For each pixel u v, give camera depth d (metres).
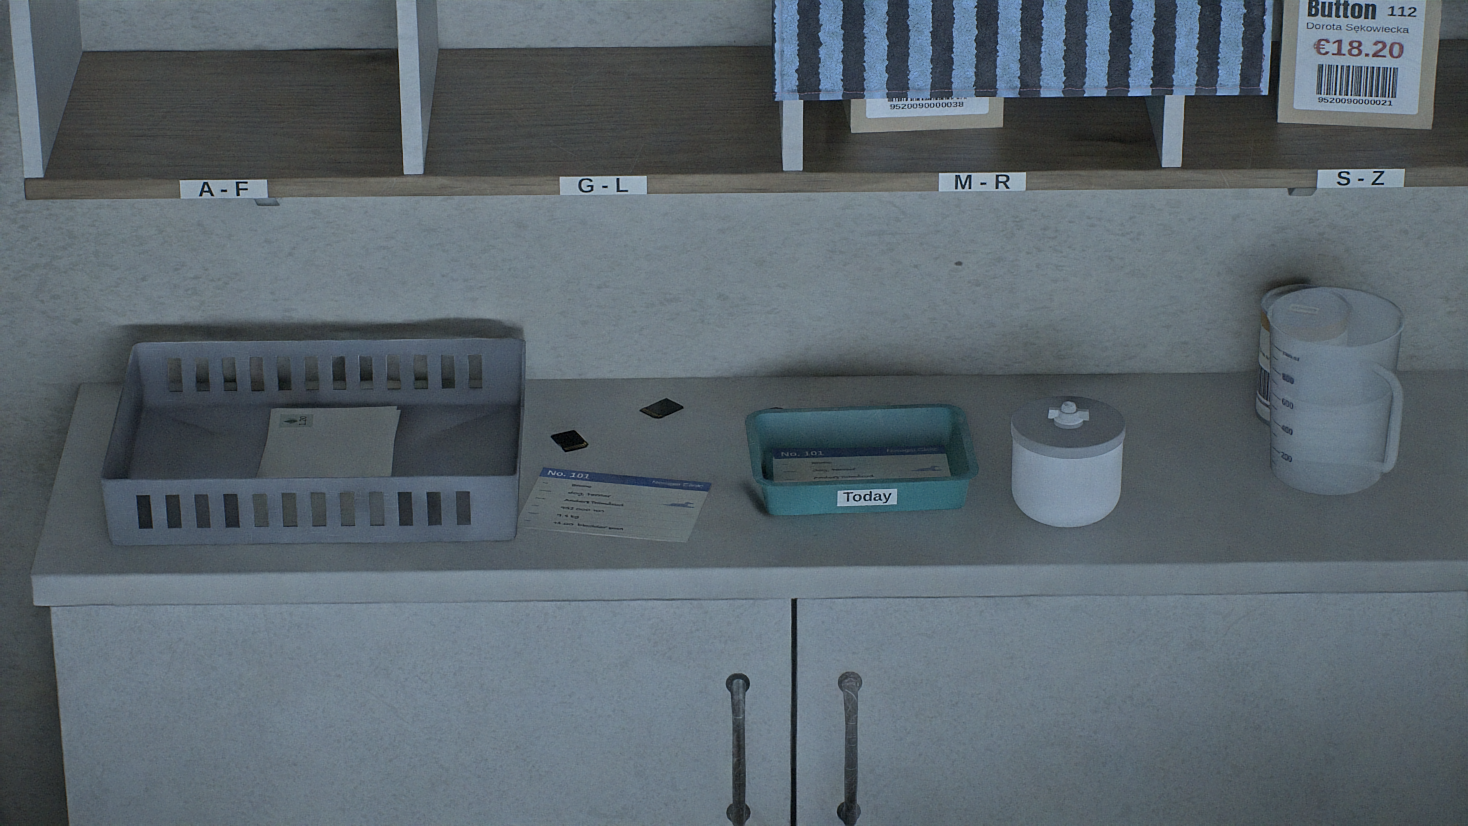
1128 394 3.835
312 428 3.770
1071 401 3.631
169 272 3.818
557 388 3.851
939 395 3.835
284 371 3.864
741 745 3.601
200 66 3.688
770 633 3.602
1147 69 3.438
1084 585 3.572
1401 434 3.765
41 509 3.926
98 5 3.701
